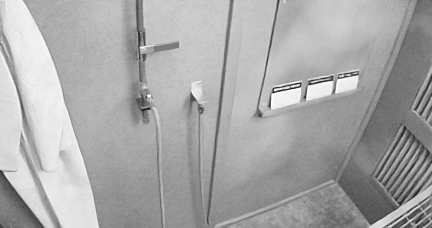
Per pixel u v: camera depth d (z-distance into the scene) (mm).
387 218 1110
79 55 895
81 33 853
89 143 1127
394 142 1757
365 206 2079
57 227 1285
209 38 1062
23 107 849
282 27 1143
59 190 1101
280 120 1527
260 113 1380
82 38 865
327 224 2054
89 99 1010
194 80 1153
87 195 1224
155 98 1130
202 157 1458
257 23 1102
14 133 825
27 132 894
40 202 1105
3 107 764
